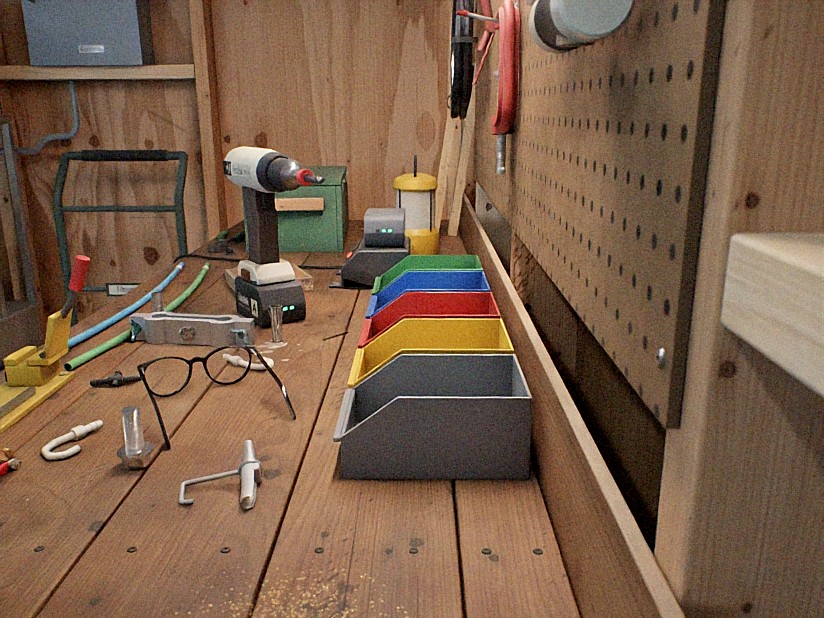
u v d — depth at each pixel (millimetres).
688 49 293
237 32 2070
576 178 504
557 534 549
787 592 322
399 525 556
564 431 522
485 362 709
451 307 953
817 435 300
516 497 596
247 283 1081
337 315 1123
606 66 422
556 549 526
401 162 2165
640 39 357
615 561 385
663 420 323
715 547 316
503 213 951
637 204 362
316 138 2149
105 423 739
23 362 820
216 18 2060
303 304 1081
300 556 518
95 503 589
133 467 642
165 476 633
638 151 360
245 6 2050
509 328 847
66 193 2205
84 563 512
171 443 695
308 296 1238
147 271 2270
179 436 710
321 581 491
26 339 2099
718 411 298
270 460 661
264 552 523
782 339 235
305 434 713
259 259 1076
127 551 525
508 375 713
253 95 2117
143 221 2226
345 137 2147
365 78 2100
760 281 251
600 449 813
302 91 2112
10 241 2160
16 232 2154
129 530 552
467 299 950
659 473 612
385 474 623
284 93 2115
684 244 298
